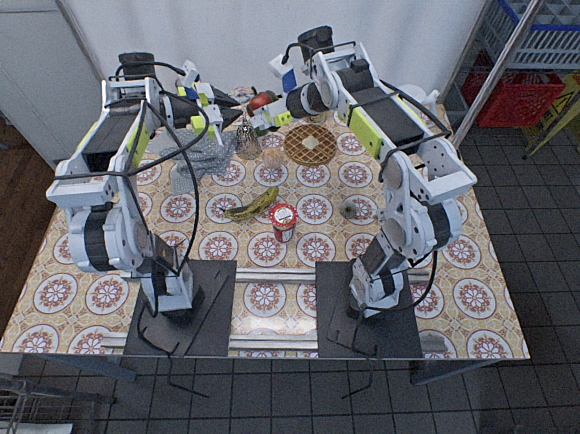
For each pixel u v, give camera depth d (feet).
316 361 4.608
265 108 2.122
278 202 3.181
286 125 3.735
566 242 5.634
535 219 5.875
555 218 5.890
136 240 1.394
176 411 4.270
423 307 2.656
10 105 4.587
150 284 2.014
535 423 4.224
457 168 1.289
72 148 5.397
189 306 2.237
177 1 3.096
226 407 4.301
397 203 1.388
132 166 1.425
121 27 3.370
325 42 1.815
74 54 4.061
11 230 5.656
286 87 2.110
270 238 2.975
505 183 6.298
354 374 4.524
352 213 3.033
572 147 6.822
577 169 6.506
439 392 4.413
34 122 4.861
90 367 3.397
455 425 4.212
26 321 2.564
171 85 3.893
